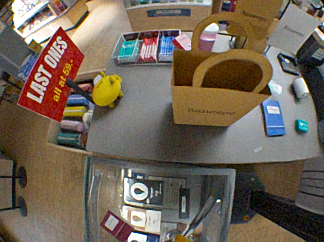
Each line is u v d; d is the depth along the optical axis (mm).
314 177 103
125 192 590
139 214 553
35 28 1879
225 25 1452
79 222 1157
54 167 1383
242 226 997
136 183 598
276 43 354
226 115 332
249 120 428
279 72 471
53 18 1810
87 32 2143
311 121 386
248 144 405
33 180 1357
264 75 153
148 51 530
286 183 1046
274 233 888
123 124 471
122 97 503
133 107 486
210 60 150
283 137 392
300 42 294
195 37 209
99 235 1102
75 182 1305
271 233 897
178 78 353
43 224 1146
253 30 162
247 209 852
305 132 380
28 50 1059
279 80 459
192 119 393
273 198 591
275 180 1083
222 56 139
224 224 345
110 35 1964
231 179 388
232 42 535
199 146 424
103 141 461
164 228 700
